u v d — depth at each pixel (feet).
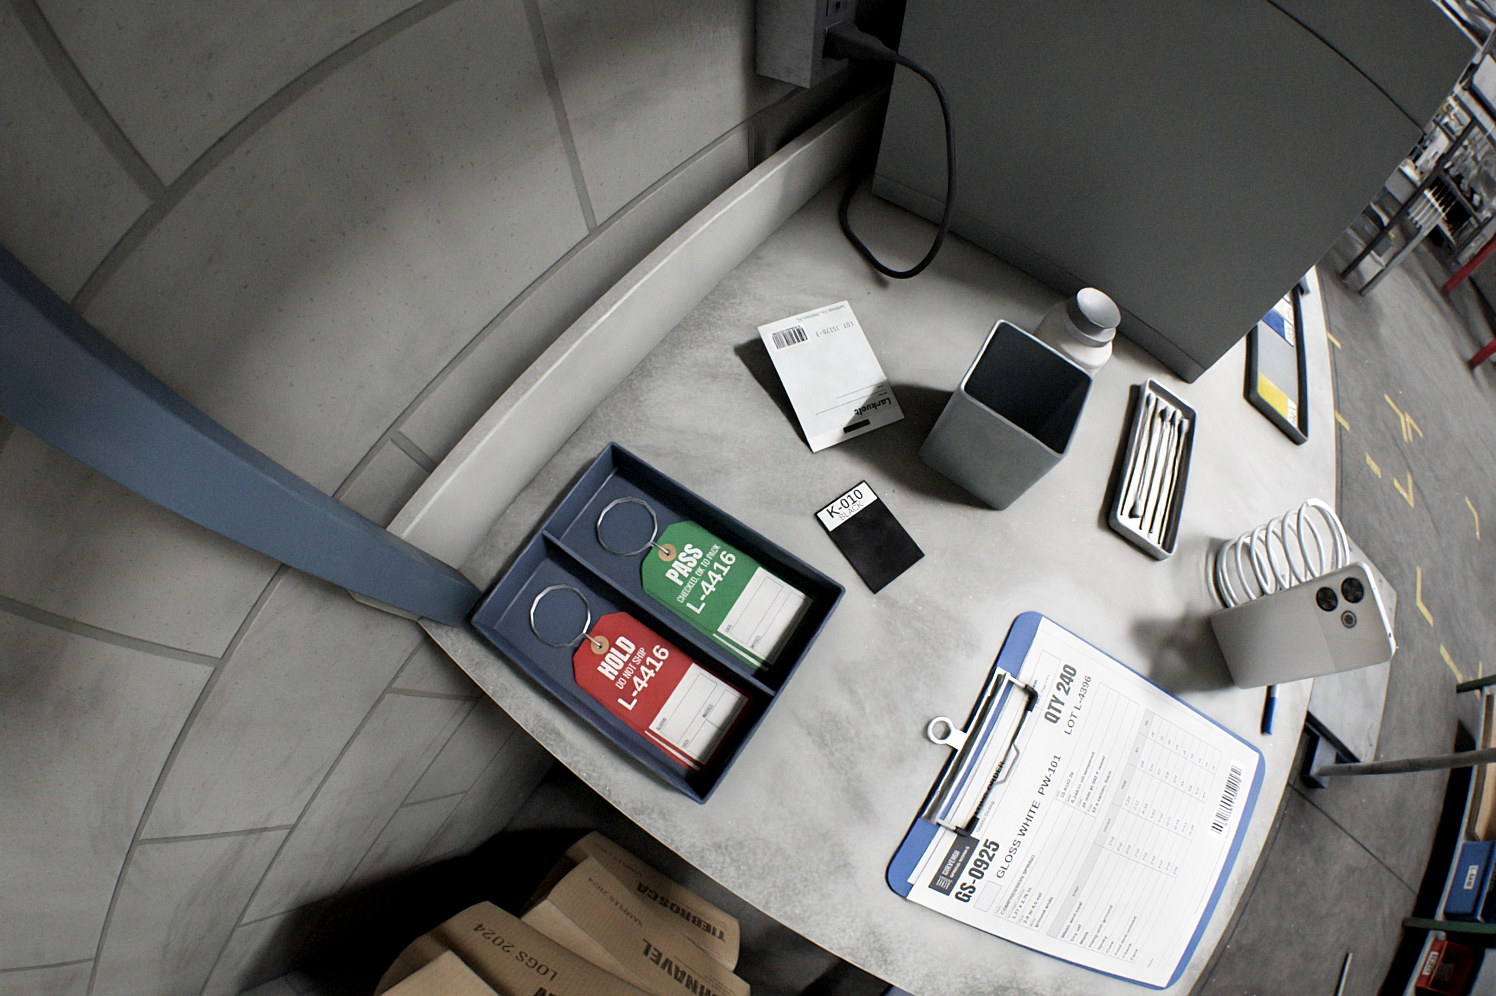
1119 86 0.907
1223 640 1.106
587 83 0.861
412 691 1.563
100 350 0.299
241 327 0.586
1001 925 0.911
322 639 1.080
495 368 1.173
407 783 1.829
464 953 1.494
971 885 0.957
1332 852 2.773
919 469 1.347
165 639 0.650
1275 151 0.718
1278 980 2.313
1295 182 0.729
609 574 1.251
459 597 1.159
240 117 0.400
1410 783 2.776
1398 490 4.324
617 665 1.162
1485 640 3.155
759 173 1.430
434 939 1.472
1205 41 0.648
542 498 1.341
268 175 0.491
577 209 1.083
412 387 0.984
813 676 1.167
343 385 0.828
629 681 1.149
